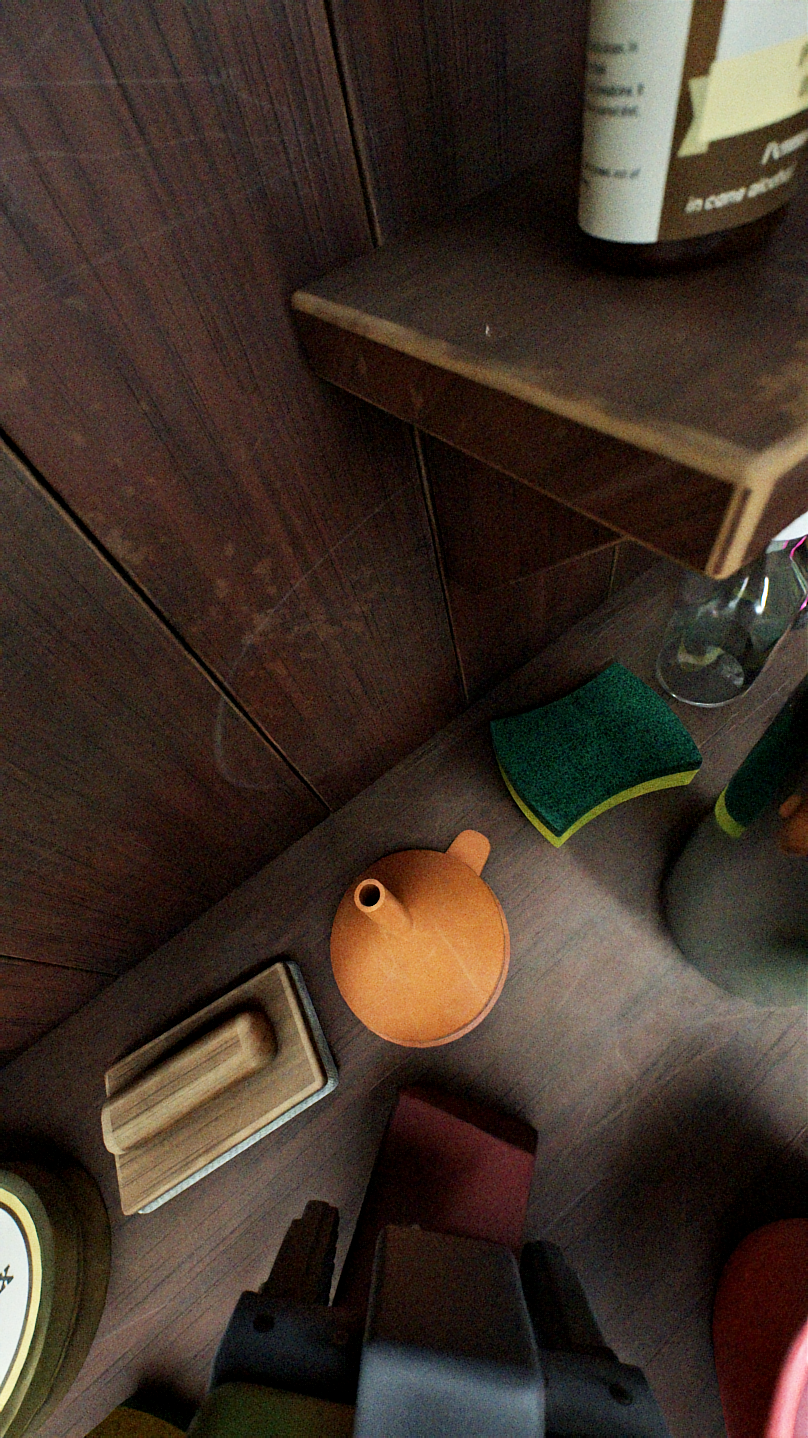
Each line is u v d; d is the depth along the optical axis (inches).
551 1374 4.49
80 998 10.47
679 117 2.95
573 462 3.34
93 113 3.74
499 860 10.61
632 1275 7.19
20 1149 9.58
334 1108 8.93
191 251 4.52
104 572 5.73
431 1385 3.47
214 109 4.08
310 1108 9.00
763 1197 7.34
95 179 3.94
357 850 11.36
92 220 4.06
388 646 9.40
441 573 9.13
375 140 4.82
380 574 8.20
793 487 2.71
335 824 11.80
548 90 5.42
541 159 5.81
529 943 9.68
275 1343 4.45
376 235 5.32
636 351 3.20
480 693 12.61
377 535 7.68
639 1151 7.85
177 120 4.00
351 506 7.10
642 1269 7.21
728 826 6.18
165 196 4.22
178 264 4.52
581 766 10.18
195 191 4.30
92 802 7.58
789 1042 8.17
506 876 10.41
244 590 6.91
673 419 2.77
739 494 2.59
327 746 10.17
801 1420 6.09
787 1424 4.06
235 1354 4.31
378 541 7.76
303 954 10.41
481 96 5.10
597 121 3.25
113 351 4.62
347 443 6.49
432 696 11.34
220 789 9.09
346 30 4.27
